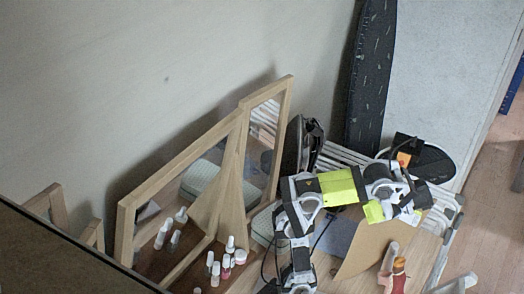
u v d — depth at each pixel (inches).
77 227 42.55
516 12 80.54
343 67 87.40
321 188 45.86
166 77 45.46
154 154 48.28
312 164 71.60
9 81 31.75
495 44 84.05
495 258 107.80
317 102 82.57
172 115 48.46
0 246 7.32
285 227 46.84
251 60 57.97
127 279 7.11
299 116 65.25
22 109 33.38
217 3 48.02
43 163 36.68
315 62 75.28
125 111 42.35
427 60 90.52
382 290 60.17
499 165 132.29
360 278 61.19
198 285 57.21
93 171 41.68
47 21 32.52
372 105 89.03
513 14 80.87
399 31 90.63
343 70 88.01
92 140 40.21
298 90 73.59
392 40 88.60
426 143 95.38
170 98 47.16
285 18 61.45
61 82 35.35
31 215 7.80
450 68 89.22
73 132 38.11
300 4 63.59
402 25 89.92
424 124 96.05
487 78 87.00
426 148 94.78
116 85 40.25
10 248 7.31
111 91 40.01
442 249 69.07
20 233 7.53
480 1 82.31
